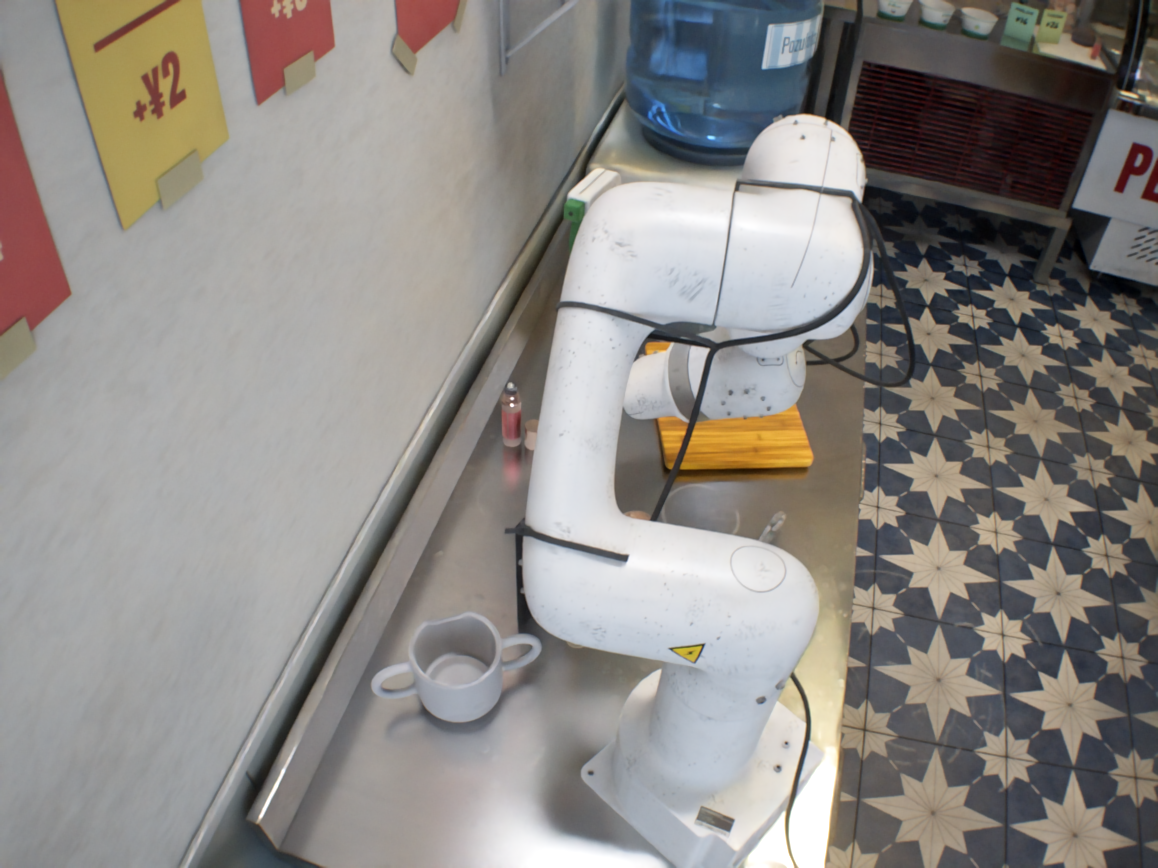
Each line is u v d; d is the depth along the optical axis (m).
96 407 0.374
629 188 0.494
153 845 0.479
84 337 0.357
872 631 1.773
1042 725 1.602
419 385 0.793
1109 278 2.809
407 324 0.733
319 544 0.650
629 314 0.482
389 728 0.695
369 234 0.621
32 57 0.288
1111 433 2.231
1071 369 2.428
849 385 1.021
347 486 0.680
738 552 0.483
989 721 1.614
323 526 0.651
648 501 0.883
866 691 1.669
